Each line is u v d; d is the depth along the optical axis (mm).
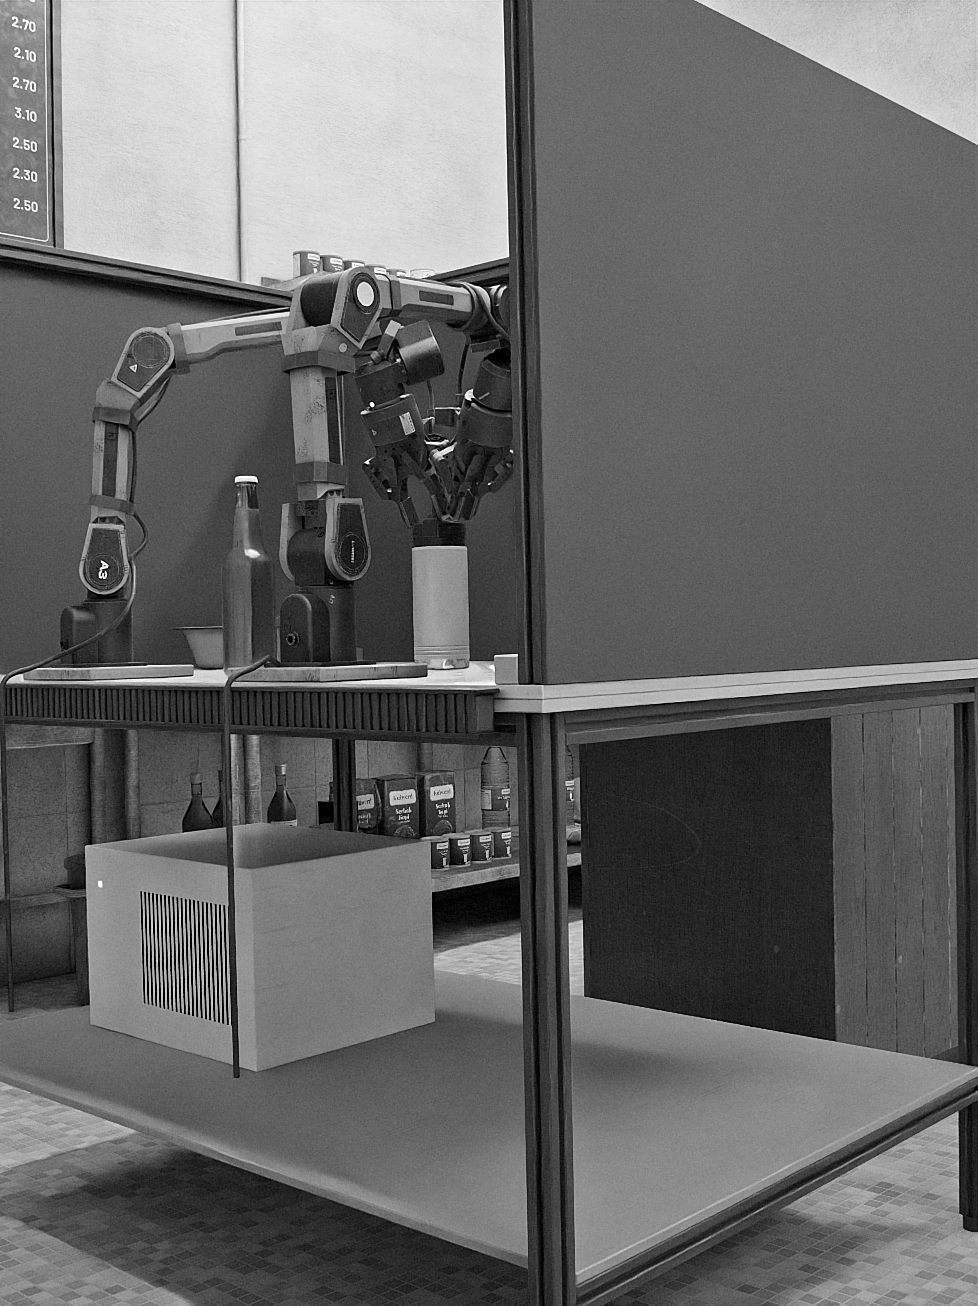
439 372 2041
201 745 4083
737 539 1576
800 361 1671
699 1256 1985
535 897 1390
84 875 3383
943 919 2631
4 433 2401
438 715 1406
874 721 2465
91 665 1918
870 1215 2108
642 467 1457
